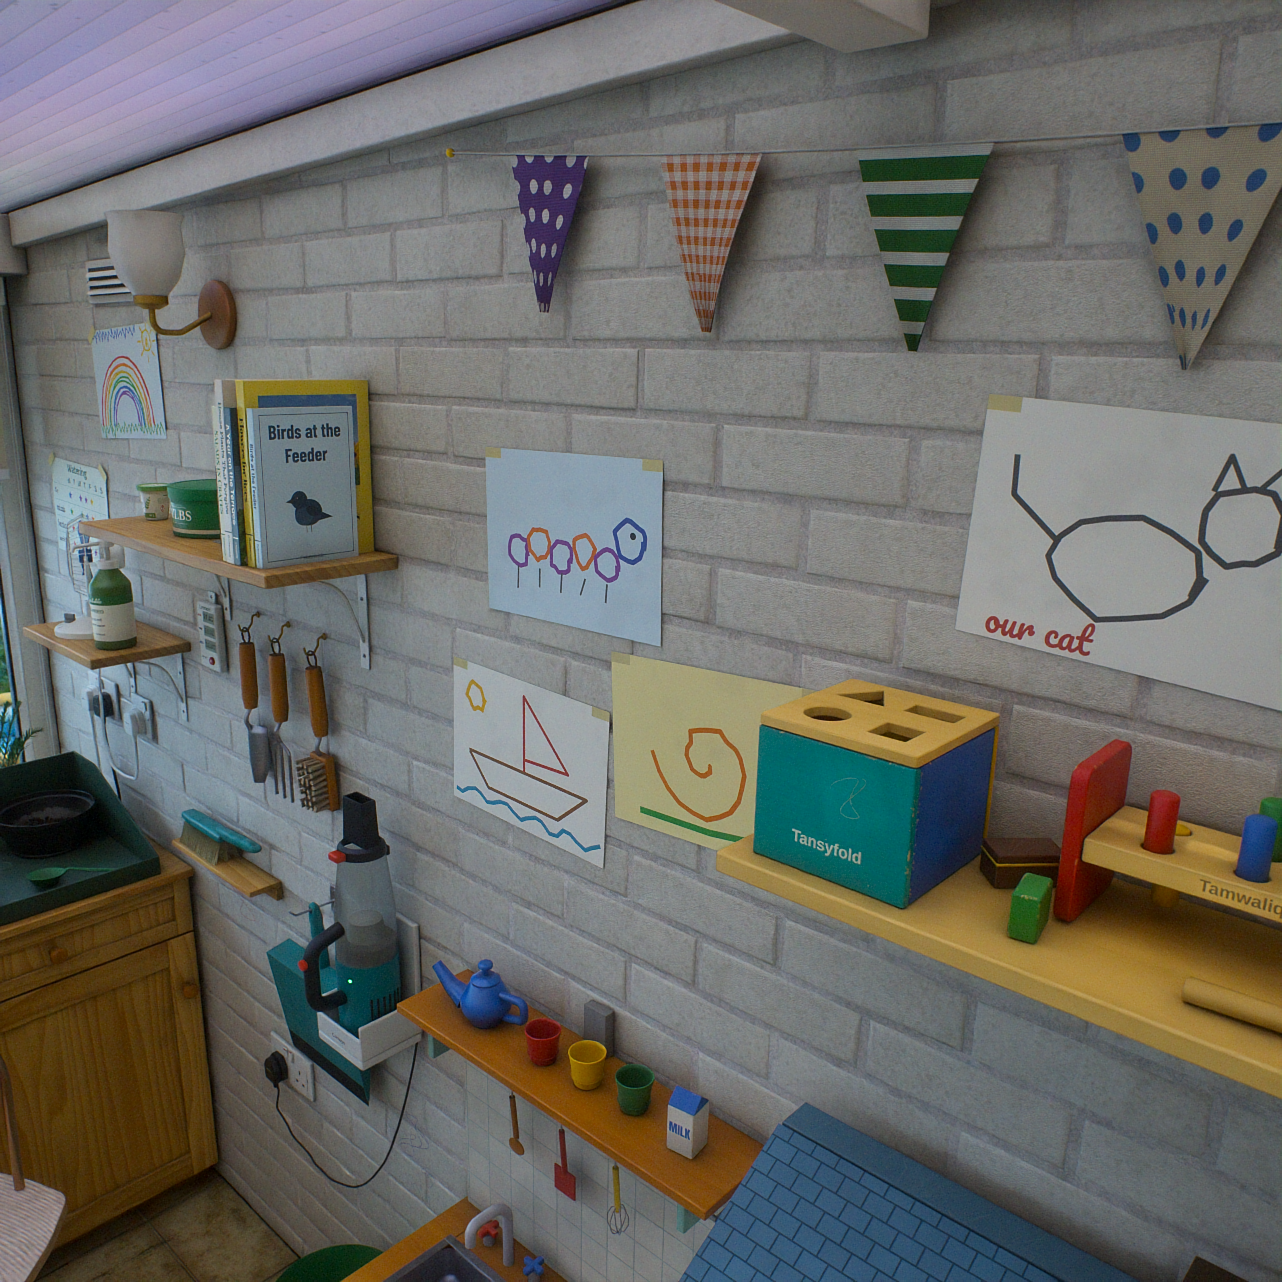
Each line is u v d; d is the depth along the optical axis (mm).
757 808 941
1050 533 906
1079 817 812
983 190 894
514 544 1373
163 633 2121
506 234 1291
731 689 1173
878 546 1022
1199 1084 903
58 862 2232
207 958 2287
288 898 1983
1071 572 900
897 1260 986
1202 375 807
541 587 1353
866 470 1016
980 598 959
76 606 2445
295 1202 2211
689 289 1089
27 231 2198
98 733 2490
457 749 1534
